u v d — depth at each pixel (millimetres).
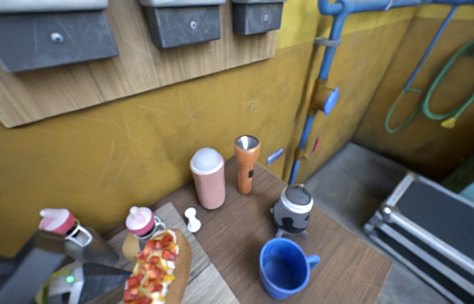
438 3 1138
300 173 1311
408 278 1029
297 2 489
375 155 1814
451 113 1271
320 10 482
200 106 443
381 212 1053
